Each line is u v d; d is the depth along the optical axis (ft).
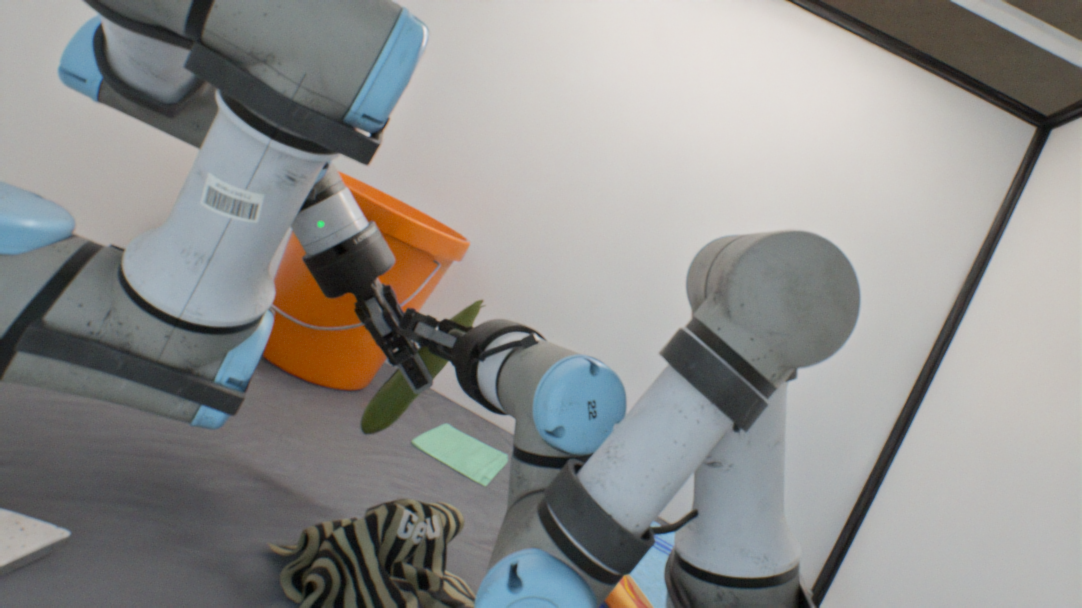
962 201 3.914
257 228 1.293
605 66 4.068
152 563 1.603
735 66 4.031
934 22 8.398
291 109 1.164
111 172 2.889
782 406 1.494
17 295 1.241
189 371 1.367
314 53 1.132
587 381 1.430
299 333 3.073
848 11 9.210
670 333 3.938
